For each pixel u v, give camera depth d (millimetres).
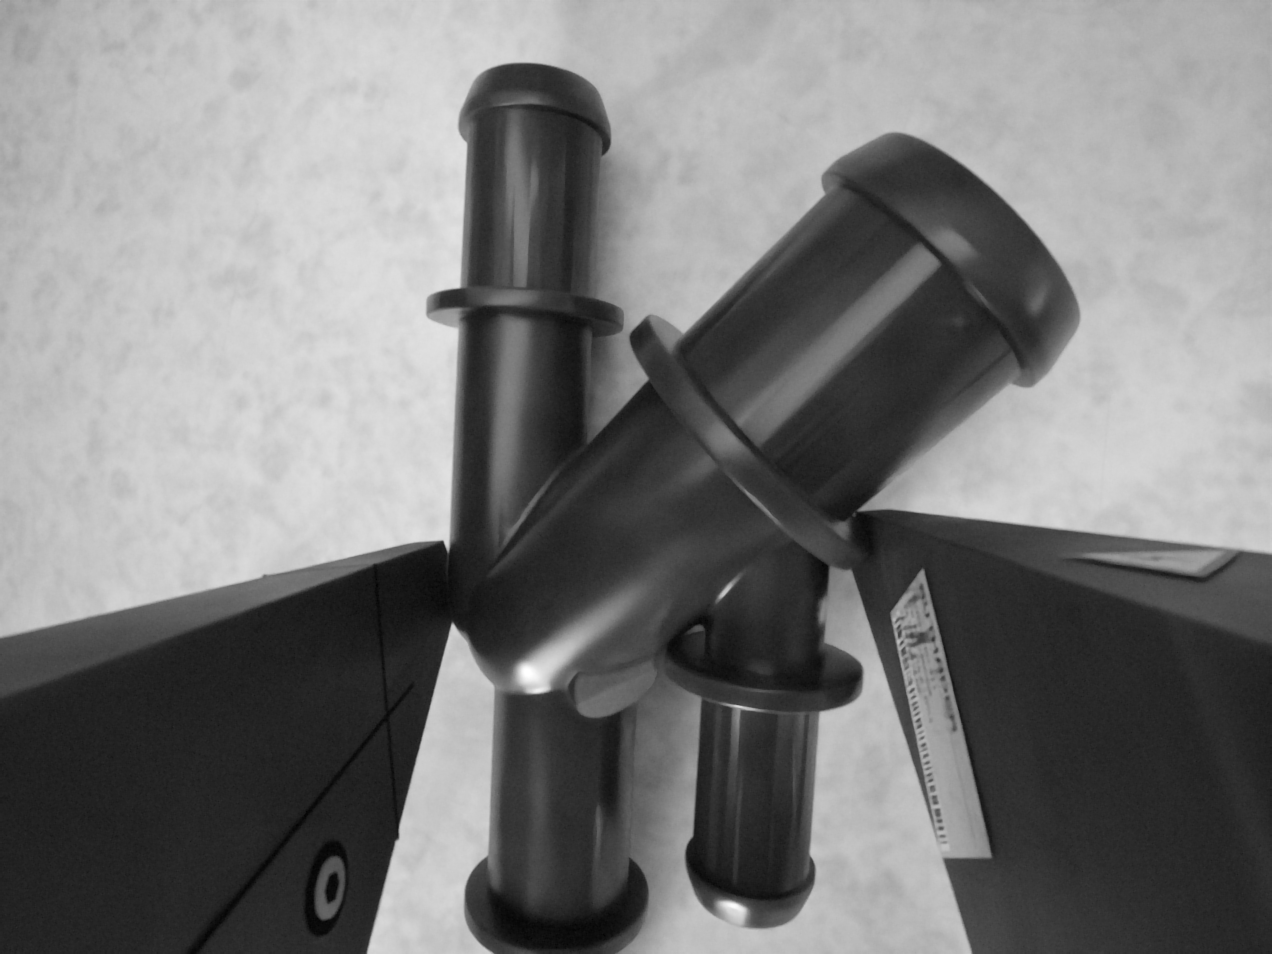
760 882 88
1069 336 78
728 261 118
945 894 112
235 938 54
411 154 127
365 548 128
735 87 118
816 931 115
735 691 84
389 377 127
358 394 128
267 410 131
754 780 88
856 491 83
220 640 55
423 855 126
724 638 90
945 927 112
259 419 131
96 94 138
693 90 119
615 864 100
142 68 136
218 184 133
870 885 113
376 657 83
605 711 97
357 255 129
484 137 99
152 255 136
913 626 80
